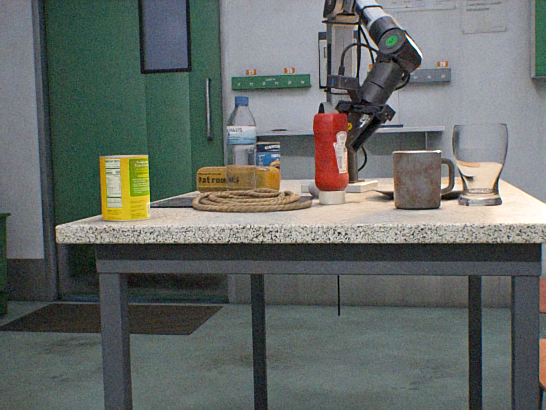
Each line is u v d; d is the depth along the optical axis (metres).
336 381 2.758
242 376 2.845
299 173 3.981
